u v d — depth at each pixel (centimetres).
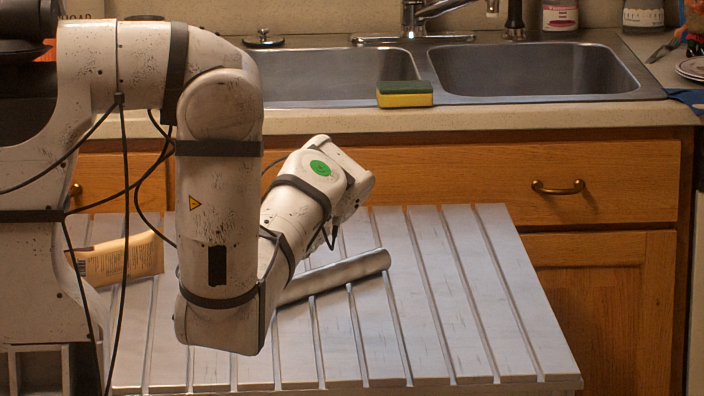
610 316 350.5
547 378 260.2
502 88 384.6
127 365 263.8
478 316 281.8
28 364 213.5
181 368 262.7
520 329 278.6
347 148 338.3
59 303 207.5
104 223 322.1
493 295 288.5
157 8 389.8
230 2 390.3
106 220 323.6
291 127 335.4
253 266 213.7
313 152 245.0
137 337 273.5
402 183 340.2
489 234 315.2
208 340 218.0
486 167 340.2
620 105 339.1
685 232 348.4
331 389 258.8
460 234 315.3
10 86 205.8
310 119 335.1
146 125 333.7
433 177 340.2
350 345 270.1
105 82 203.3
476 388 260.0
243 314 215.4
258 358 265.8
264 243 228.0
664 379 354.8
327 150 249.3
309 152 244.6
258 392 258.3
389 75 381.9
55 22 207.2
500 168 340.4
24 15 203.5
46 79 205.2
